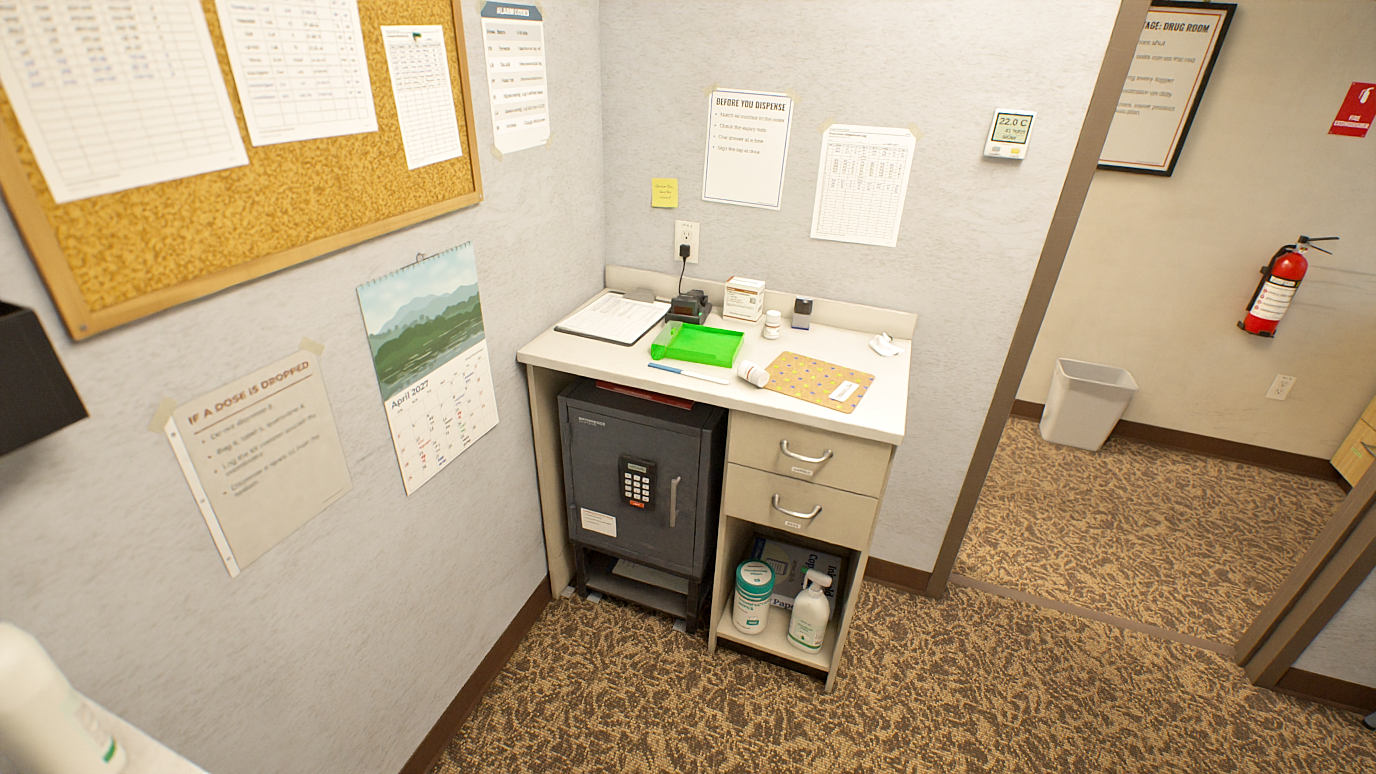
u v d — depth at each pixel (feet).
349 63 2.818
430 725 4.658
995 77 4.142
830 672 5.288
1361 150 6.727
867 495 4.220
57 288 1.937
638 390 5.046
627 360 4.637
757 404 4.146
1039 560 6.934
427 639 4.406
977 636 5.992
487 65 3.763
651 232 5.631
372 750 4.044
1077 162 4.167
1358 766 4.840
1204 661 5.764
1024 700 5.387
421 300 3.642
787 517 4.565
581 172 5.150
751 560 5.510
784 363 4.661
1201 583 6.664
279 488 2.968
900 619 6.155
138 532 2.374
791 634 5.430
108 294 2.095
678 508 5.153
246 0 2.318
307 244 2.802
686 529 5.237
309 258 2.827
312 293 2.933
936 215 4.696
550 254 4.954
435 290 3.740
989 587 6.547
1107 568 6.844
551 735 4.995
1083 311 8.653
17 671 1.598
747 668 5.615
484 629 5.161
